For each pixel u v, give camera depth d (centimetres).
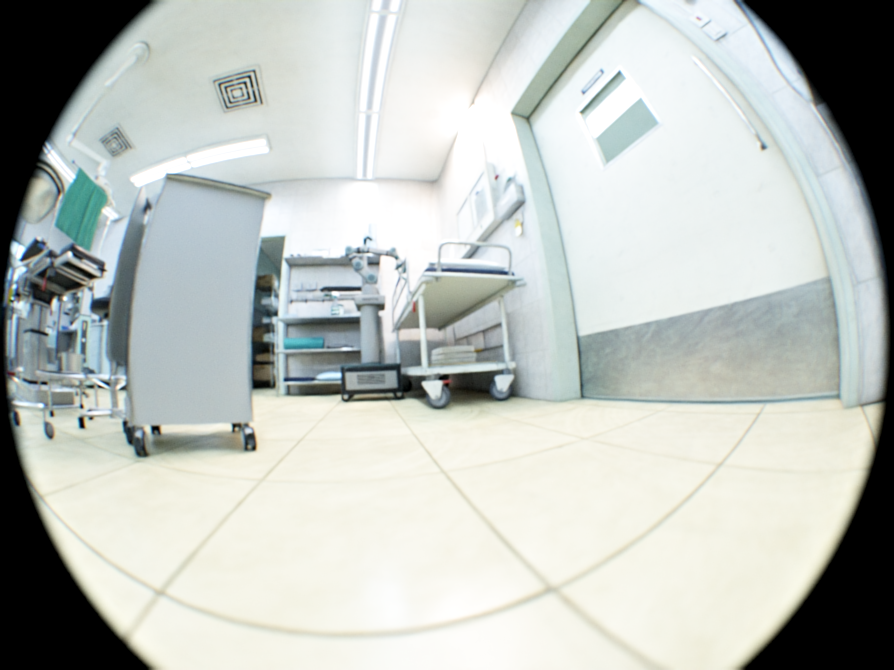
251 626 10.4
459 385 314.5
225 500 34.2
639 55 63.7
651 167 87.4
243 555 21.1
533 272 166.9
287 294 307.2
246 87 148.9
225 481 42.2
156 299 49.6
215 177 262.2
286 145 256.0
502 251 204.8
